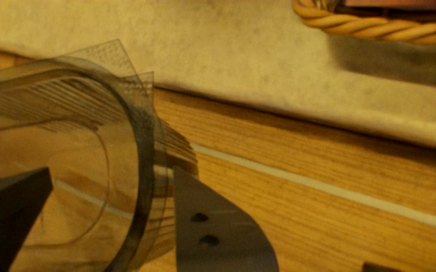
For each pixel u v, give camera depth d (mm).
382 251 247
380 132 222
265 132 294
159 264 330
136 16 303
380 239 249
